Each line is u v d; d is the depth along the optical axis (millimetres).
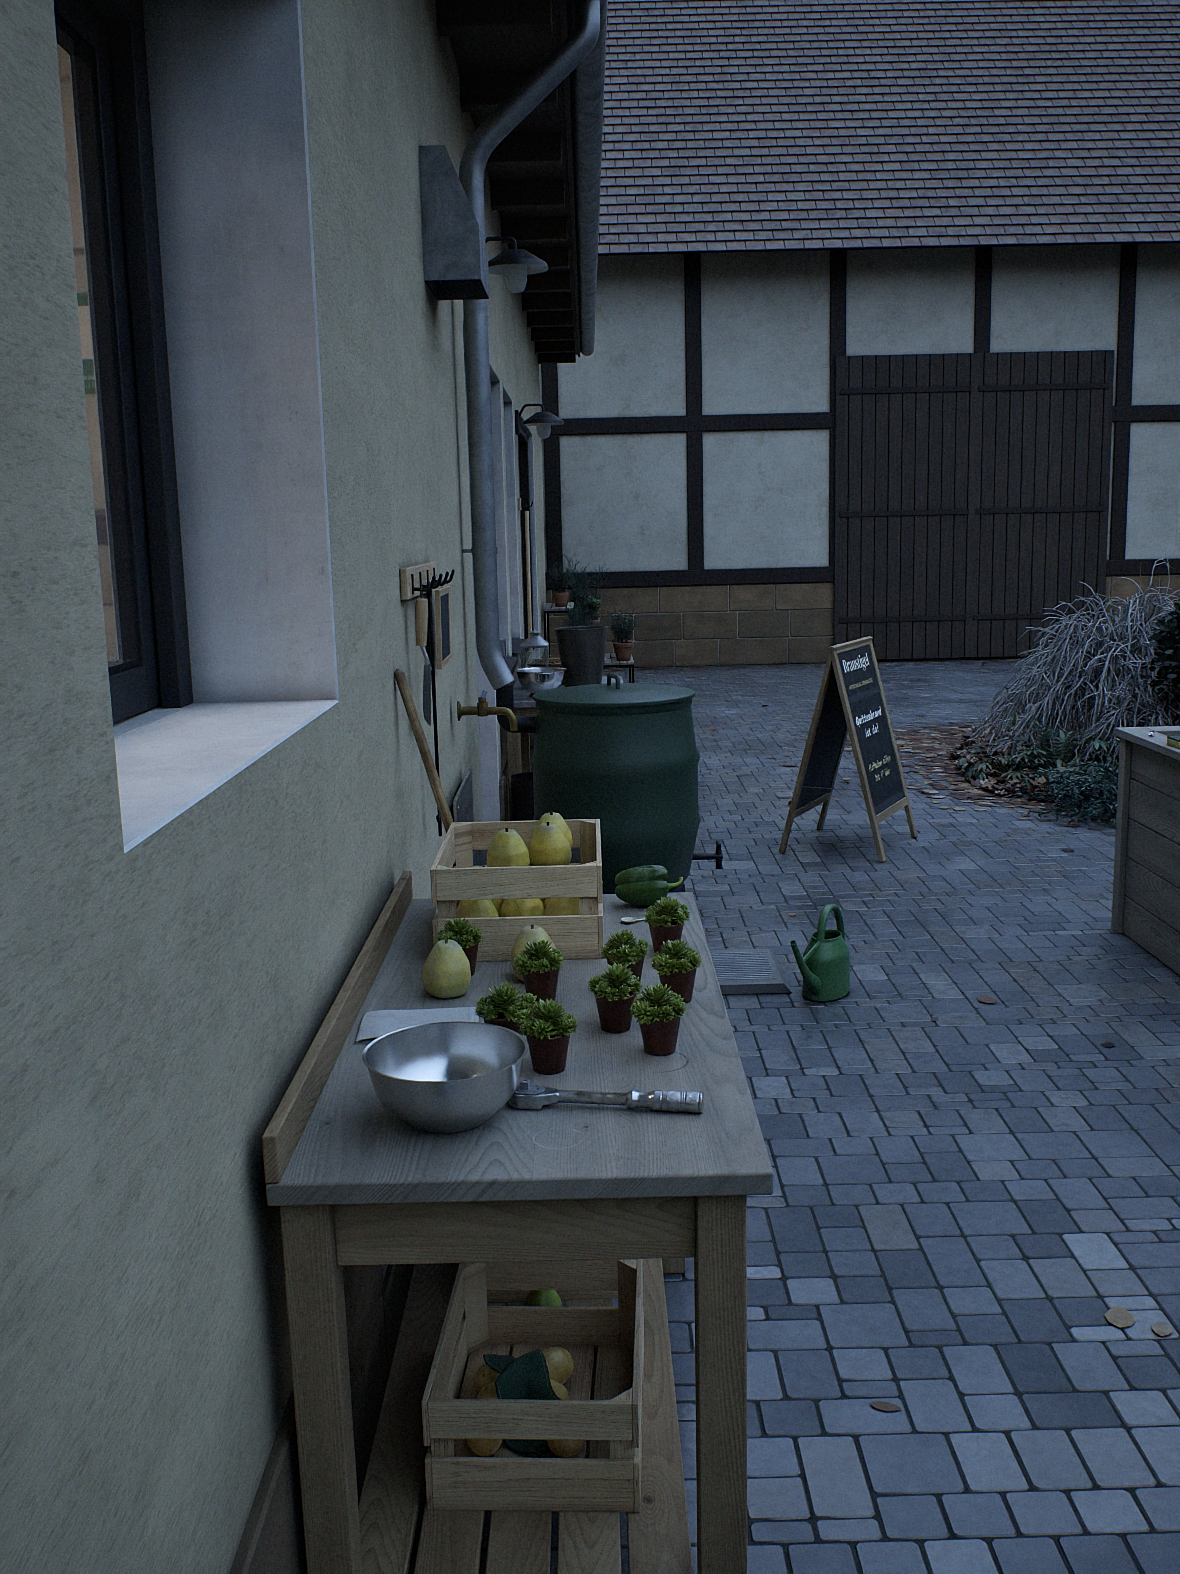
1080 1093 3894
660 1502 1980
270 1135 1653
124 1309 1223
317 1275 1705
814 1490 2321
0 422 1009
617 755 4560
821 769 6969
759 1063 4174
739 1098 1876
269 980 1799
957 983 4842
